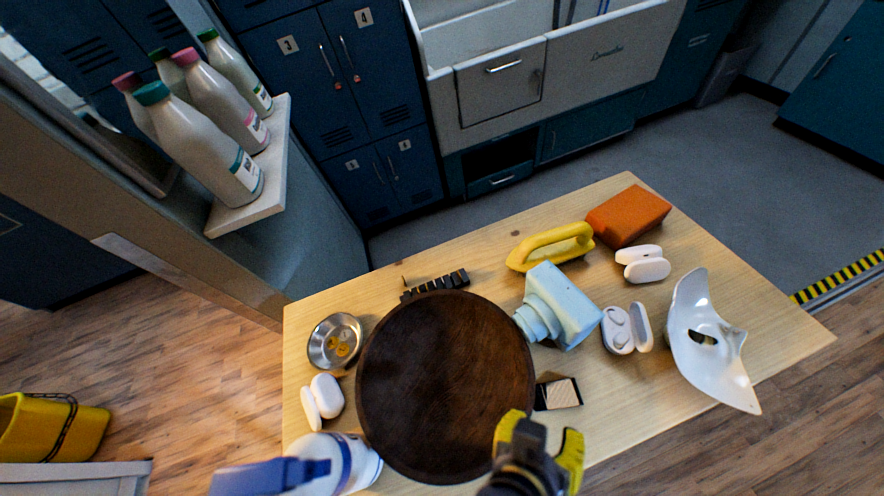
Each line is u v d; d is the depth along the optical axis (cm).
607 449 33.5
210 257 48.6
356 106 118.9
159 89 34.8
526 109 145.4
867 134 137.1
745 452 91.8
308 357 45.6
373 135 131.5
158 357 161.9
